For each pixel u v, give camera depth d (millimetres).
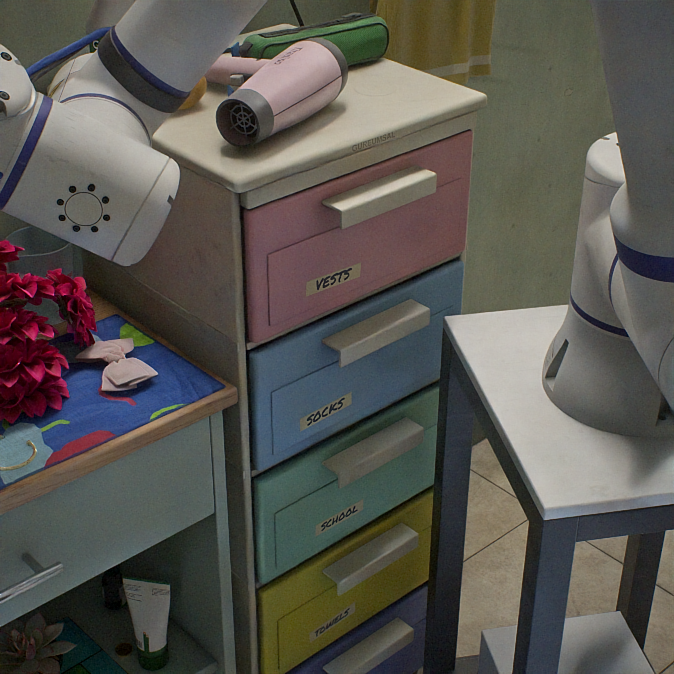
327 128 1398
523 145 2264
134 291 1539
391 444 1598
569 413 1358
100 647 1630
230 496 1536
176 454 1382
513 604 2157
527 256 2415
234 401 1392
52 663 1521
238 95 1307
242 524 1538
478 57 1965
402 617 1850
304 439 1523
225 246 1343
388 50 1815
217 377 1404
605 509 1239
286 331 1440
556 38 2205
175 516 1422
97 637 1649
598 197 1251
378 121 1417
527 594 1307
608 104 2397
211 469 1432
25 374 1306
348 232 1424
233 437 1478
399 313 1524
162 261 1459
